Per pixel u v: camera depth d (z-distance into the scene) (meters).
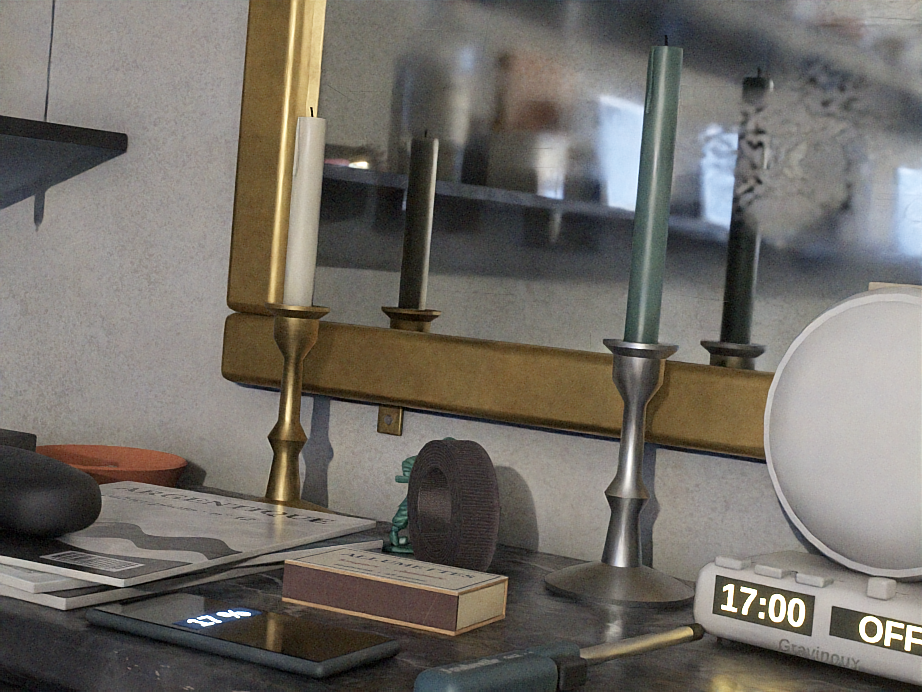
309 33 1.283
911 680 0.844
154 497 1.156
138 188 1.411
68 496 0.960
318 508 1.204
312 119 1.184
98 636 0.826
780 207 1.069
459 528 1.009
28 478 0.968
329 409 1.295
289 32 1.274
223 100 1.358
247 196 1.296
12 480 0.971
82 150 1.449
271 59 1.283
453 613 0.892
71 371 1.455
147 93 1.406
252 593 0.957
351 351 1.238
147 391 1.404
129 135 1.417
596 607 0.997
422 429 1.246
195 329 1.374
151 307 1.402
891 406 0.879
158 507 1.116
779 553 0.974
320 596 0.931
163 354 1.394
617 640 0.913
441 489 1.072
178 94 1.386
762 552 1.093
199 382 1.371
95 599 0.893
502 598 0.942
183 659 0.795
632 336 1.038
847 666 0.863
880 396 0.883
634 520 1.044
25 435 1.168
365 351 1.231
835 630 0.868
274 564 1.030
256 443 1.336
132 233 1.415
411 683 0.785
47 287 1.473
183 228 1.382
